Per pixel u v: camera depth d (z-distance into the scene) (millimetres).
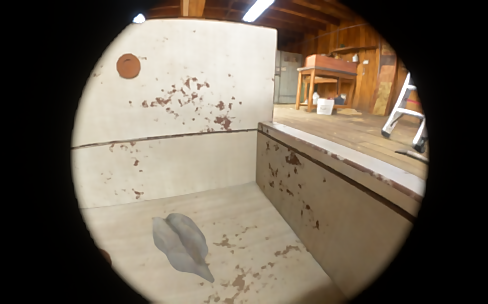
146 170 341
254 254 248
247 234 287
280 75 5883
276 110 3420
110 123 282
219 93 339
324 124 1911
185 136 346
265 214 337
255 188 430
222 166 404
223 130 371
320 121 2121
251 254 248
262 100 378
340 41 4325
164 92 300
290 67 5912
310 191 234
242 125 383
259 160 411
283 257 242
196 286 196
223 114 358
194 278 207
